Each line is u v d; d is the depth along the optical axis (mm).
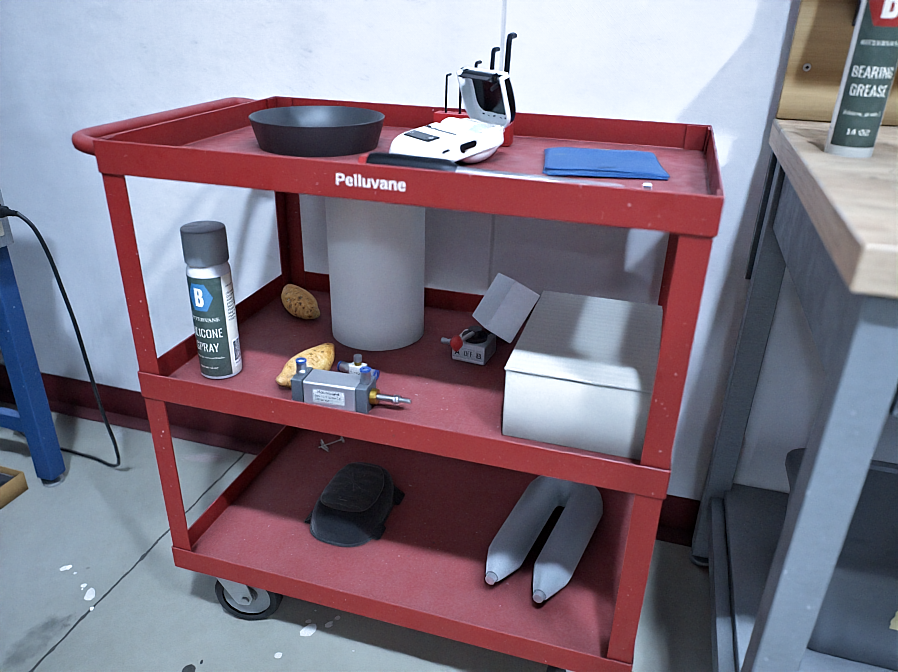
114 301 1809
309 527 1345
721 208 736
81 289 1825
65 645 1284
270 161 865
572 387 954
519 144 1171
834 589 993
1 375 2051
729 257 1318
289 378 1104
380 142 1161
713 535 1318
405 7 1301
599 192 765
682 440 1503
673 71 1216
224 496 1375
